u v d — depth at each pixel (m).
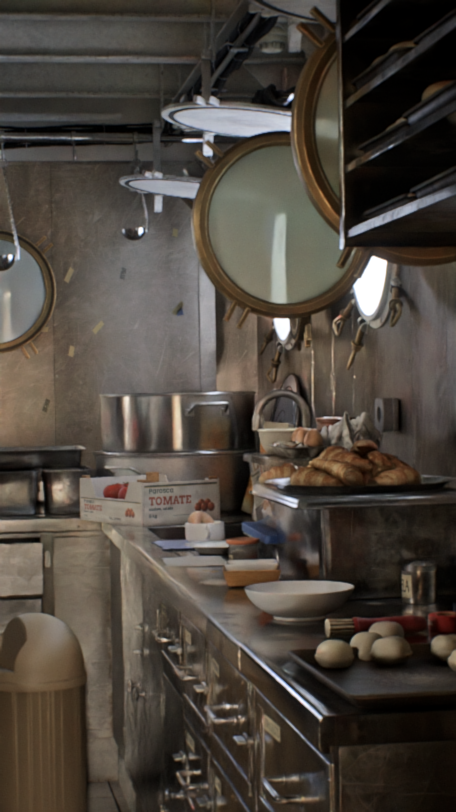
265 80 5.278
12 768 4.413
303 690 2.386
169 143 6.192
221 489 5.745
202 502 5.328
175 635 3.918
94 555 5.753
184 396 5.702
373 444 3.645
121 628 5.370
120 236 6.356
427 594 3.285
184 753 3.761
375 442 3.978
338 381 4.917
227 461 5.759
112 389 6.357
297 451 3.910
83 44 5.193
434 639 2.588
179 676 3.526
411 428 4.122
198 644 3.524
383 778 2.213
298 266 4.104
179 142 5.861
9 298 6.218
